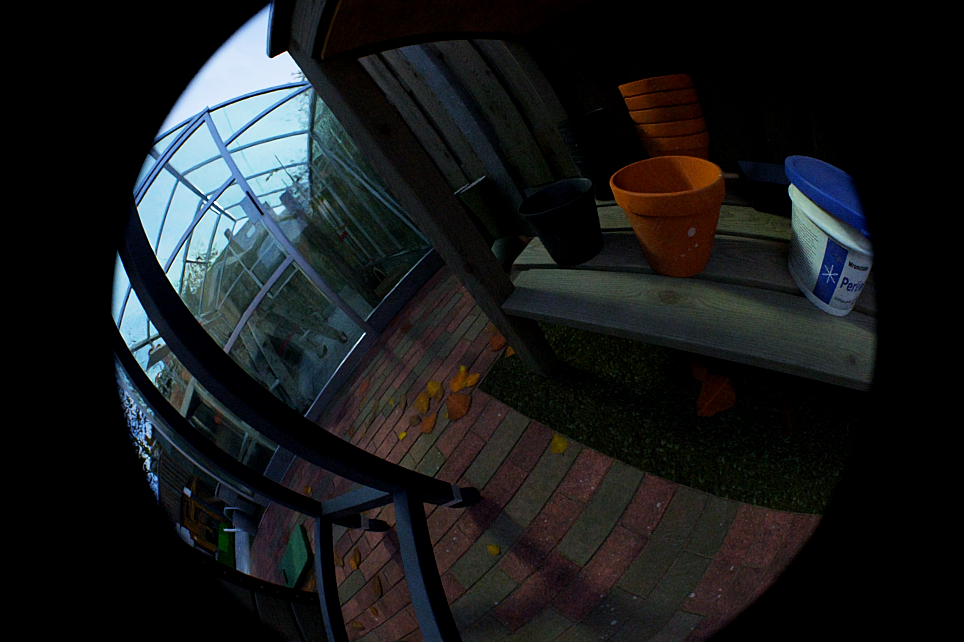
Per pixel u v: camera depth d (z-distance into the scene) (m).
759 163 0.191
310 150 1.370
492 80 0.545
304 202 2.595
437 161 1.043
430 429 0.608
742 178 0.224
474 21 0.197
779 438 0.150
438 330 0.952
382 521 0.411
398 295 1.339
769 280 0.147
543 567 0.248
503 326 0.450
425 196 0.286
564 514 0.311
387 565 0.330
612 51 0.299
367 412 0.827
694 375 0.341
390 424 0.710
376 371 1.018
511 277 0.933
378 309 1.267
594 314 0.285
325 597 0.127
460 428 0.567
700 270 0.221
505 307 0.395
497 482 0.418
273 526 0.556
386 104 0.211
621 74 0.351
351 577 0.306
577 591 0.187
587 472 0.349
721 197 0.142
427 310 1.141
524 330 0.458
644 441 0.330
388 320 1.318
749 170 0.223
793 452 0.110
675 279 0.243
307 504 0.285
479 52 0.461
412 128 0.912
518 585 0.234
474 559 0.303
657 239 0.216
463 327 0.871
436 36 0.217
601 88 0.410
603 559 0.216
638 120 0.280
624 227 0.372
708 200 0.143
